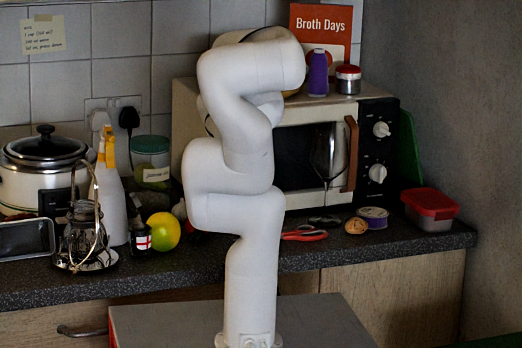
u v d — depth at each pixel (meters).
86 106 2.863
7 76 2.771
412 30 2.875
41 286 2.316
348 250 2.565
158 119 2.959
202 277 2.441
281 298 2.387
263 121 1.915
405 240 2.621
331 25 2.825
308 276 2.591
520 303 2.567
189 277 2.429
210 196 2.068
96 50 2.838
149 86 2.922
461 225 2.721
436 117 2.813
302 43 2.846
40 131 2.576
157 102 2.943
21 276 2.358
